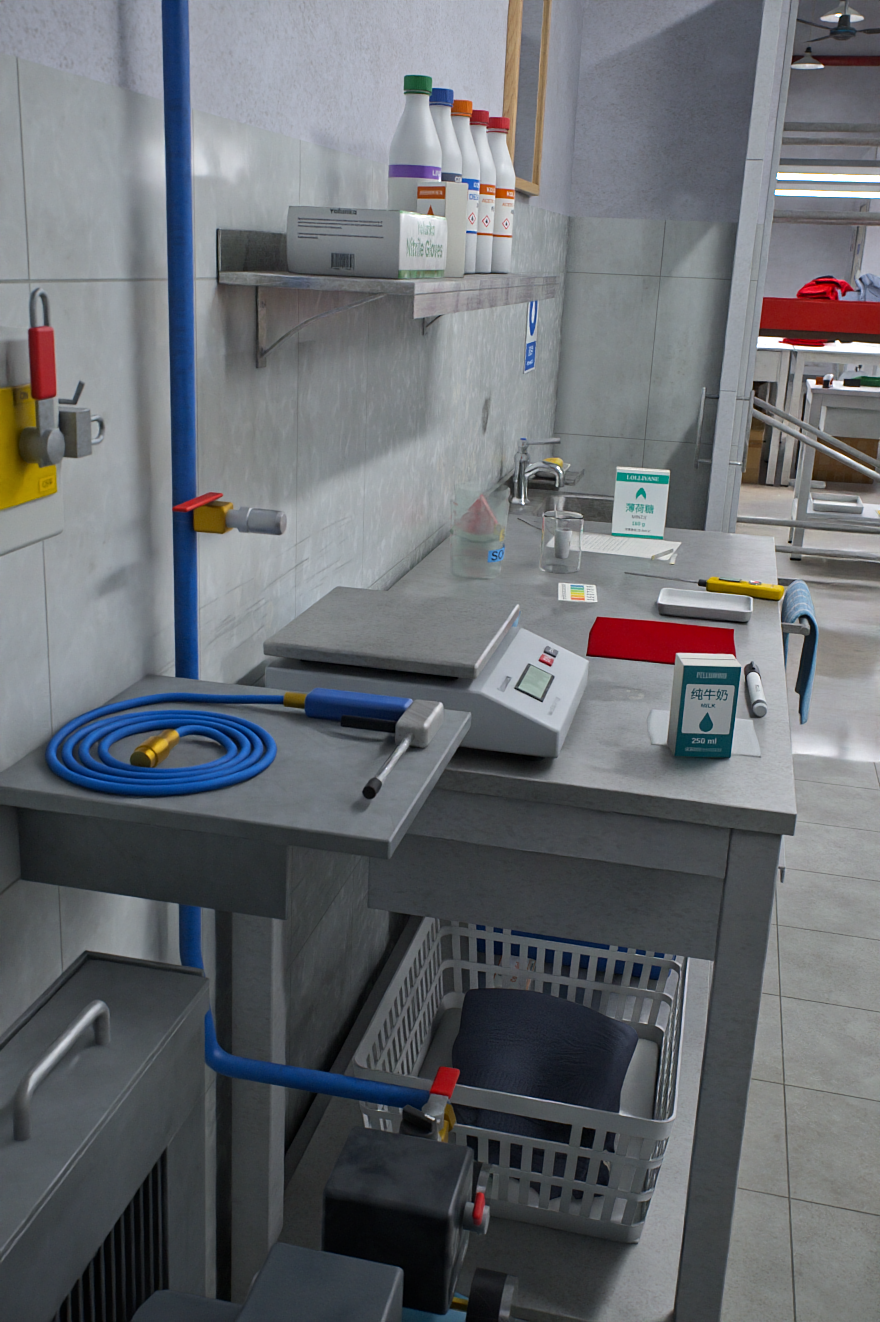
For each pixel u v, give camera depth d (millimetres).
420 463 2198
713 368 3657
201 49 1198
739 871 1307
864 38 15702
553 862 1460
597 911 1465
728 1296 1845
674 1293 1551
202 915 1426
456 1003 2099
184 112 1079
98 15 1012
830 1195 2054
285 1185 1721
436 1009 2047
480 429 2687
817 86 15952
